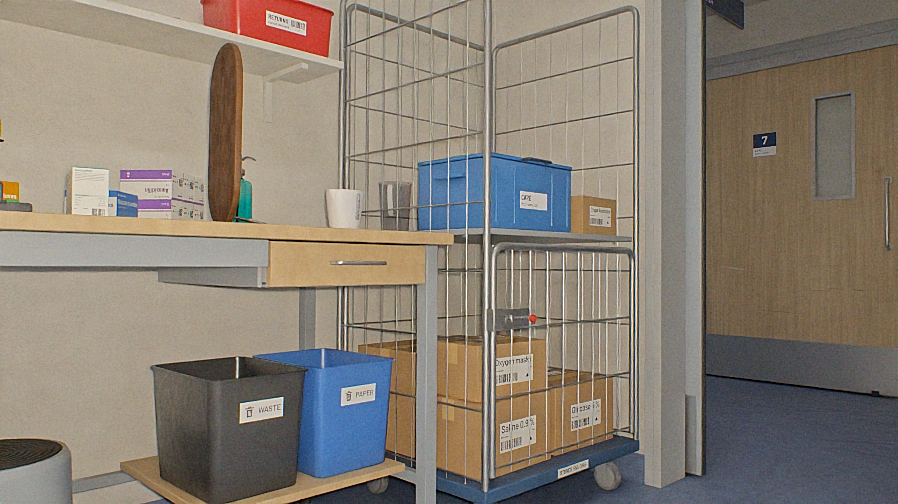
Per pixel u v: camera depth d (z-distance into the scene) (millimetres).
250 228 1393
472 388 1939
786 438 3061
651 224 2406
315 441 1687
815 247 4321
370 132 2481
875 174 4089
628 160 2493
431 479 1785
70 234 1191
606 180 2558
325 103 2344
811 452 2831
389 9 2549
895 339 4001
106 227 1198
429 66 2691
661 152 2385
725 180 4743
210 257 1372
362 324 2448
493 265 1842
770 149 4525
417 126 2568
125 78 1878
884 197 4053
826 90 4290
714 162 4801
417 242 1717
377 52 2507
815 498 2268
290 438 1619
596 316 2579
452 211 1987
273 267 1468
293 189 2252
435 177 2017
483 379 1821
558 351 2702
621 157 2514
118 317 1861
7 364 1676
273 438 1585
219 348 2065
